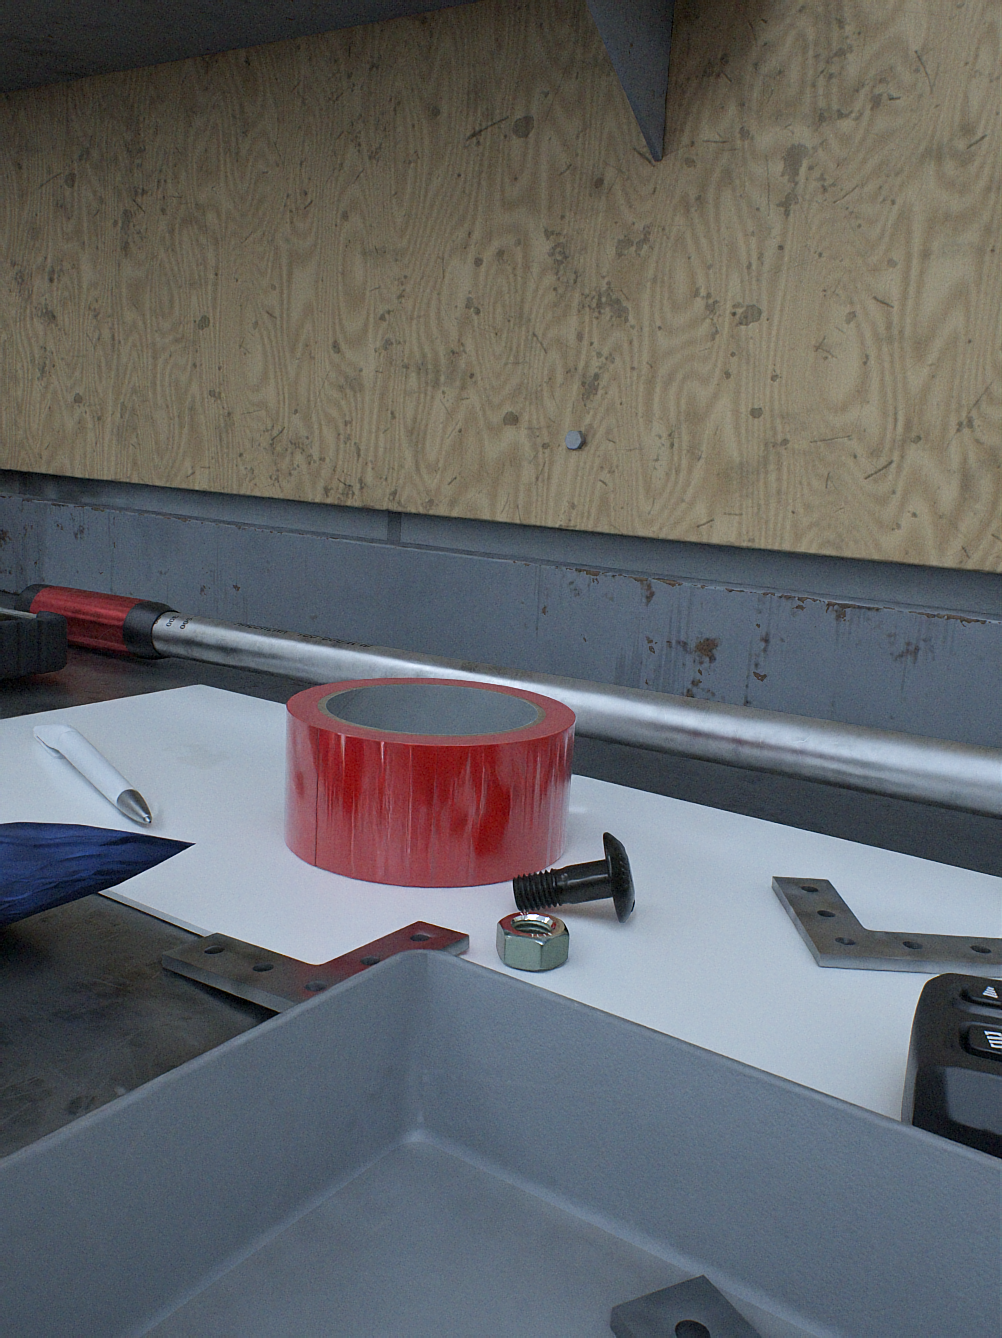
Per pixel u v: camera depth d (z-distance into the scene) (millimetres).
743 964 331
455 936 325
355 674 604
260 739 539
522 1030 220
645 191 595
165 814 429
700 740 499
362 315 711
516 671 560
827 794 514
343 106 698
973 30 500
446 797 367
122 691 632
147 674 678
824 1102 187
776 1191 194
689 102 575
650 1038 204
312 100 711
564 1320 193
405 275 689
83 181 842
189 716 574
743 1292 199
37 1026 282
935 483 532
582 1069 214
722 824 454
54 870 319
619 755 559
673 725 505
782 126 551
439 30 653
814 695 570
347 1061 219
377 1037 226
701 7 566
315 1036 210
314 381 741
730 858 417
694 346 590
